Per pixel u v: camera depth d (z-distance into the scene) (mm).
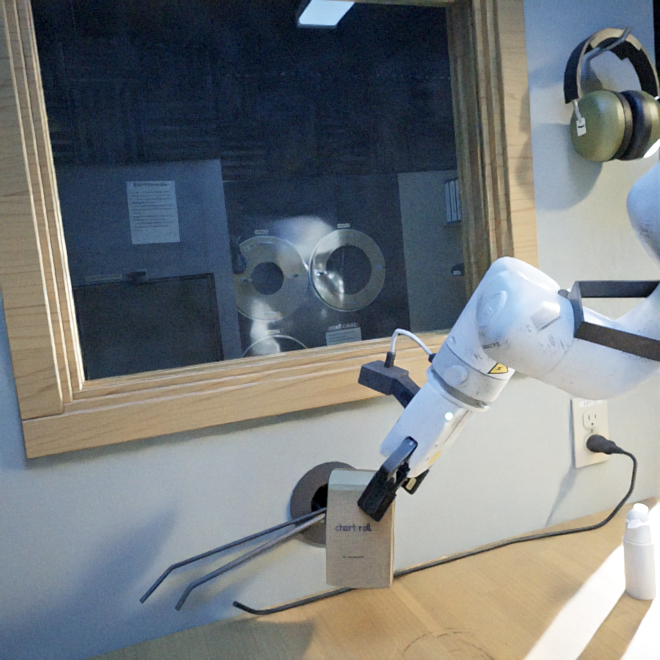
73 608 737
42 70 2467
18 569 713
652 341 470
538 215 927
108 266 2640
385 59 3133
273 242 3252
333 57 3040
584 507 996
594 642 680
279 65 3057
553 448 966
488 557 889
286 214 3287
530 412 947
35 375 692
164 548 769
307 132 3295
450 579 839
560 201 939
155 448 757
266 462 807
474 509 924
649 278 1010
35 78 695
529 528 961
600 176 961
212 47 2744
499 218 904
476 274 973
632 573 753
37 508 716
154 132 2630
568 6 919
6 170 668
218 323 2817
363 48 2988
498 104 887
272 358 868
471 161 954
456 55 938
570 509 987
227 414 770
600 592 774
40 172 704
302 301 3351
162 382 766
